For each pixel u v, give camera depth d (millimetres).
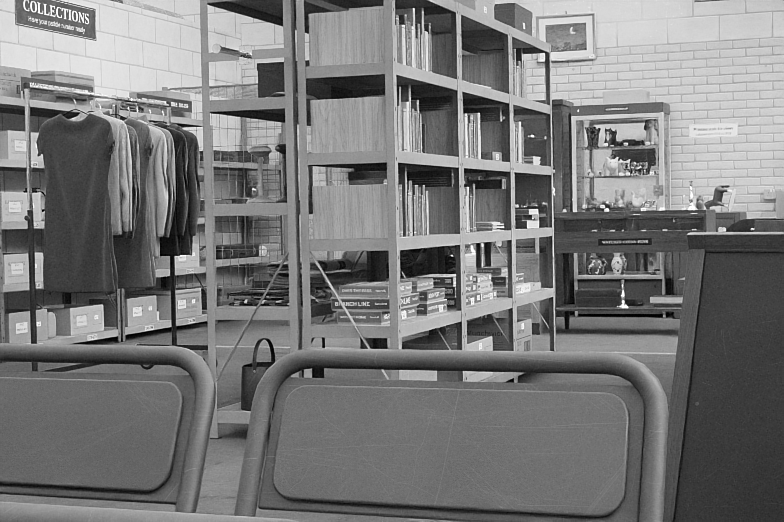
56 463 1498
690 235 3001
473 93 6644
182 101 11596
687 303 2985
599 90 12552
